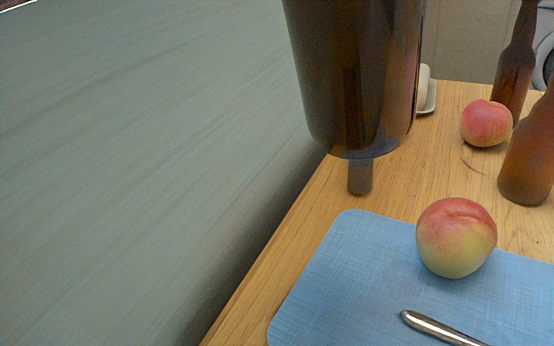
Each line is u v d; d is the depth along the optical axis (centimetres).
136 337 28.7
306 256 38.2
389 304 31.6
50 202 19.6
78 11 18.7
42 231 19.4
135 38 22.9
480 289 31.3
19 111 16.9
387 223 40.3
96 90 21.1
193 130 30.6
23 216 18.2
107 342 25.6
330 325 30.7
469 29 160.1
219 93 32.9
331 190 47.2
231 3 31.6
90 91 20.7
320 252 38.0
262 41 38.1
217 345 30.6
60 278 21.0
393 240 38.1
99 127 21.9
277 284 35.5
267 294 34.7
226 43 32.3
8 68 15.9
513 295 30.1
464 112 49.8
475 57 166.8
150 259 28.7
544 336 26.2
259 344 30.3
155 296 30.1
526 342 26.2
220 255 39.1
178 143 29.1
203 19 28.7
